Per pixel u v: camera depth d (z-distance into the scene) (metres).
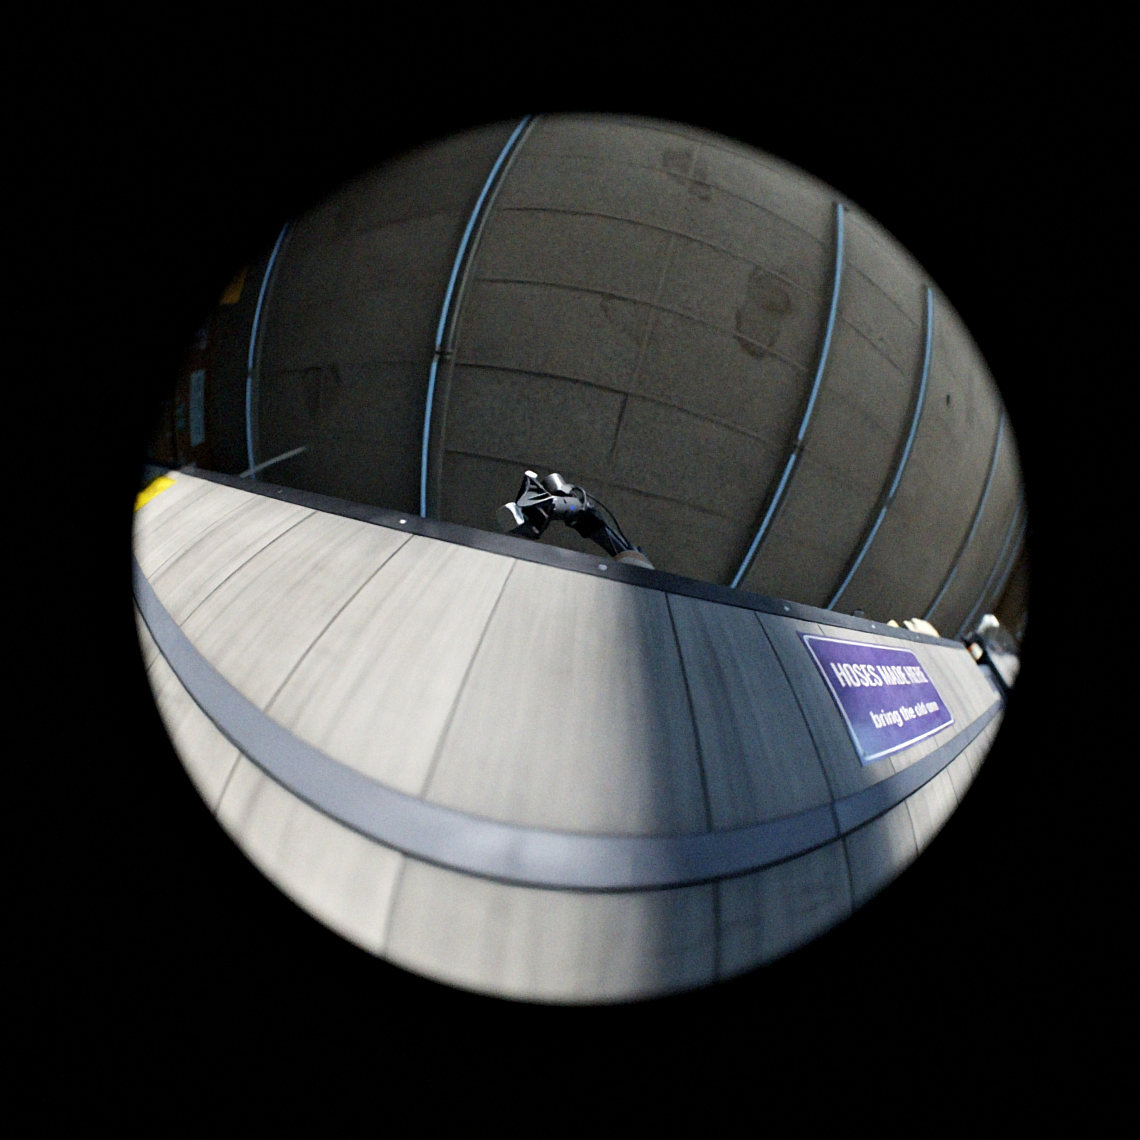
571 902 0.104
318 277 1.133
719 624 0.379
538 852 0.123
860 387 1.463
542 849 0.125
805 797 0.174
